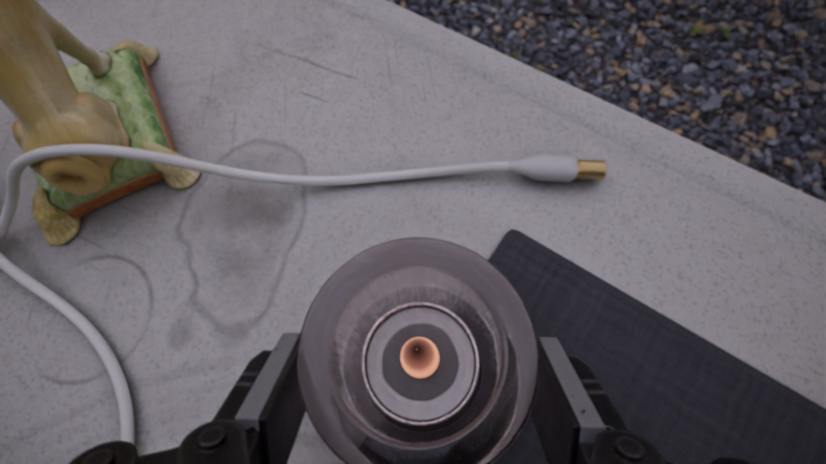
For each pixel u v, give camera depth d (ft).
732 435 0.505
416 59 0.773
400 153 0.696
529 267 0.602
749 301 0.570
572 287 0.587
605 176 0.656
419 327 0.481
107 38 0.845
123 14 0.870
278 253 0.641
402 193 0.667
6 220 0.644
